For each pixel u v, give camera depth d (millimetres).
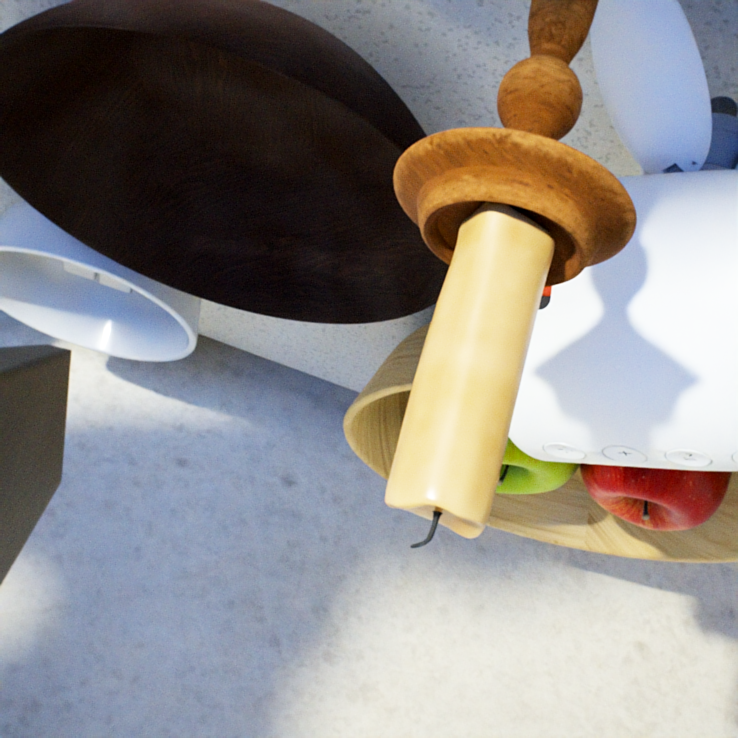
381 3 334
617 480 482
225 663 601
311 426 664
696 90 283
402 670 640
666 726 696
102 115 405
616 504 511
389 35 347
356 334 577
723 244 243
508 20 328
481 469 150
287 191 440
